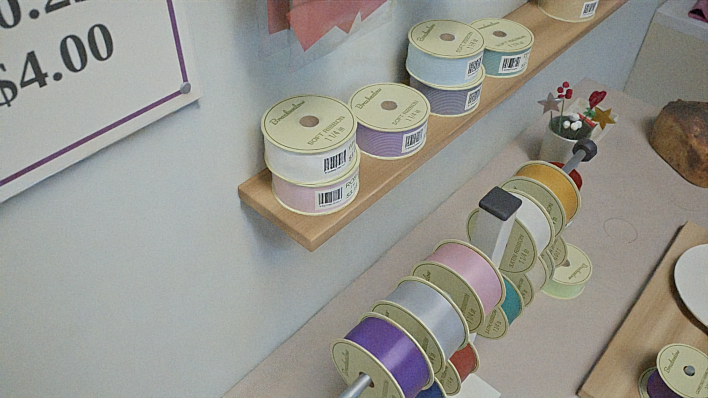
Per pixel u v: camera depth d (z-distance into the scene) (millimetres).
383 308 455
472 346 558
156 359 539
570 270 774
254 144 492
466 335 453
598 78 1310
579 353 720
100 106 343
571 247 804
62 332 428
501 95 614
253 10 415
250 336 657
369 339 418
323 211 475
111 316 461
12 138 310
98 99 340
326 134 444
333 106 471
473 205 909
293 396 672
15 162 318
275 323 688
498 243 481
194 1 372
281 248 612
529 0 779
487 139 934
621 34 1276
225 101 440
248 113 467
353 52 535
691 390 600
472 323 479
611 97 1141
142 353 517
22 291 381
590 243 856
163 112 383
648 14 1389
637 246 853
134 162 401
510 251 532
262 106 476
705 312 717
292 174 449
